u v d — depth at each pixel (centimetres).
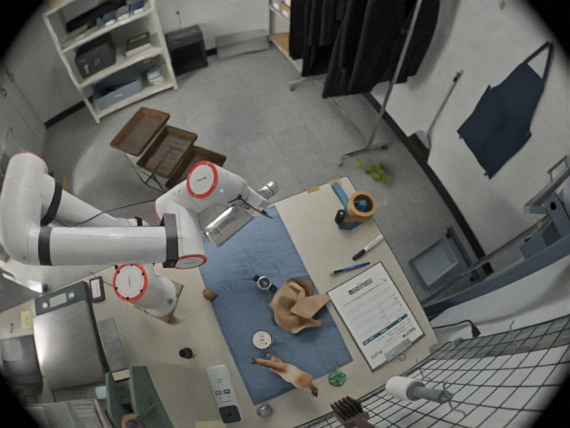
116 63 207.4
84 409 68.0
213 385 76.1
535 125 107.1
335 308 91.8
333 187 109.2
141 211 202.8
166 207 61.5
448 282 156.0
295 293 93.1
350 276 96.9
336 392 79.5
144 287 70.9
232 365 83.0
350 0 116.9
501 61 109.9
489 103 132.1
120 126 242.1
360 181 217.9
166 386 78.1
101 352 78.7
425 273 186.2
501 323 70.1
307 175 218.8
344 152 229.7
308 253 100.3
